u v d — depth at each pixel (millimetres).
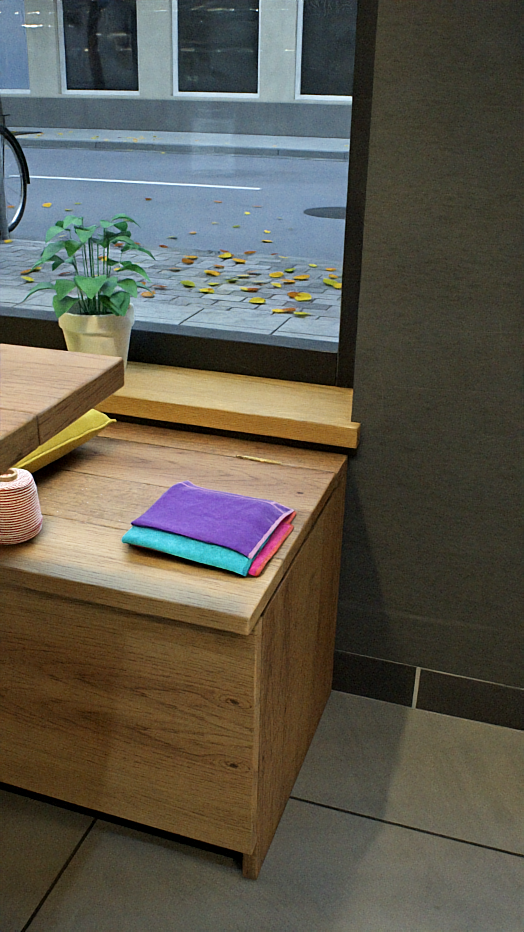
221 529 1018
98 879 1130
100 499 1152
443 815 1241
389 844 1192
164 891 1115
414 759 1344
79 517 1105
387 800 1266
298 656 1174
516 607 1315
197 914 1085
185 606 930
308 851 1179
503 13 1013
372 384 1250
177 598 939
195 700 1012
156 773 1082
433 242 1145
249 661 963
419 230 1144
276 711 1094
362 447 1294
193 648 981
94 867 1147
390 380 1239
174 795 1088
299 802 1261
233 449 1313
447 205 1120
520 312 1144
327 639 1372
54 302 1329
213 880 1133
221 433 1362
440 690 1420
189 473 1232
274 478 1222
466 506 1277
